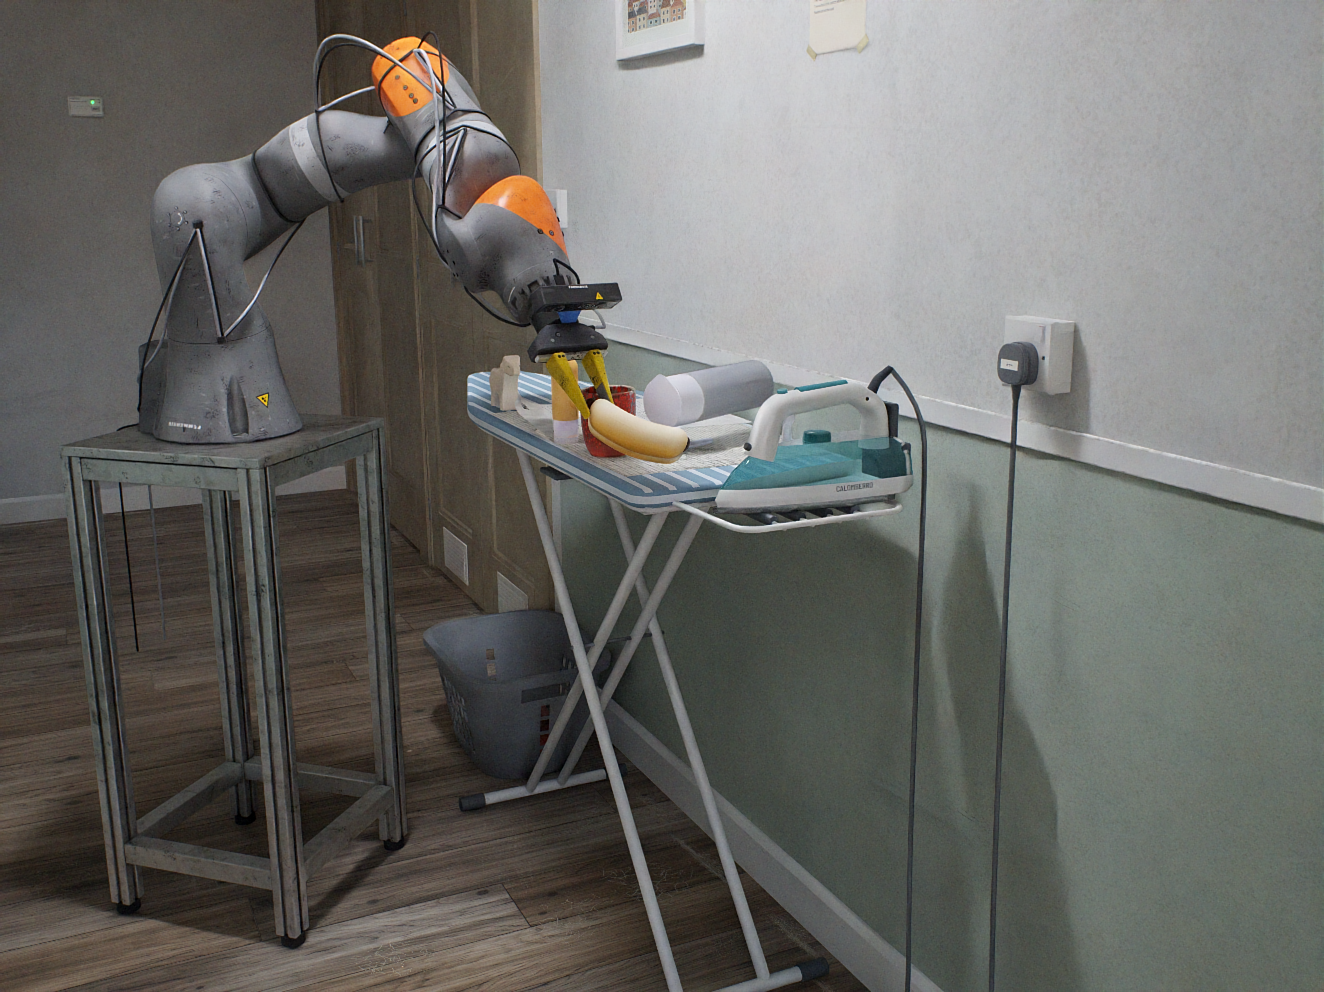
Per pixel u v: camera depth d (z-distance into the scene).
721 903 2.297
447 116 1.869
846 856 2.096
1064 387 1.516
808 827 2.200
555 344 1.684
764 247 2.131
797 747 2.206
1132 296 1.419
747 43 2.112
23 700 3.236
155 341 2.199
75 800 2.704
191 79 4.923
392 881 2.379
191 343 2.089
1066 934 1.628
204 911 2.285
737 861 2.431
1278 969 1.335
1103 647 1.516
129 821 2.254
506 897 2.322
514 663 3.102
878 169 1.821
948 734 1.810
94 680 2.181
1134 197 1.402
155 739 3.000
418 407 4.252
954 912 1.842
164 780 2.792
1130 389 1.436
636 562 2.039
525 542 3.476
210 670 3.427
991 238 1.620
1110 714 1.517
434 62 1.926
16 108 4.695
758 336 2.180
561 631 3.051
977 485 1.695
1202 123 1.311
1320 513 1.226
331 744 2.966
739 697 2.384
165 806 2.376
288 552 4.530
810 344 2.033
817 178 1.965
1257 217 1.263
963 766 1.786
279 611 2.054
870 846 2.027
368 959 2.139
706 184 2.292
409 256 4.154
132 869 2.276
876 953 2.016
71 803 2.691
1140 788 1.486
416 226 4.097
